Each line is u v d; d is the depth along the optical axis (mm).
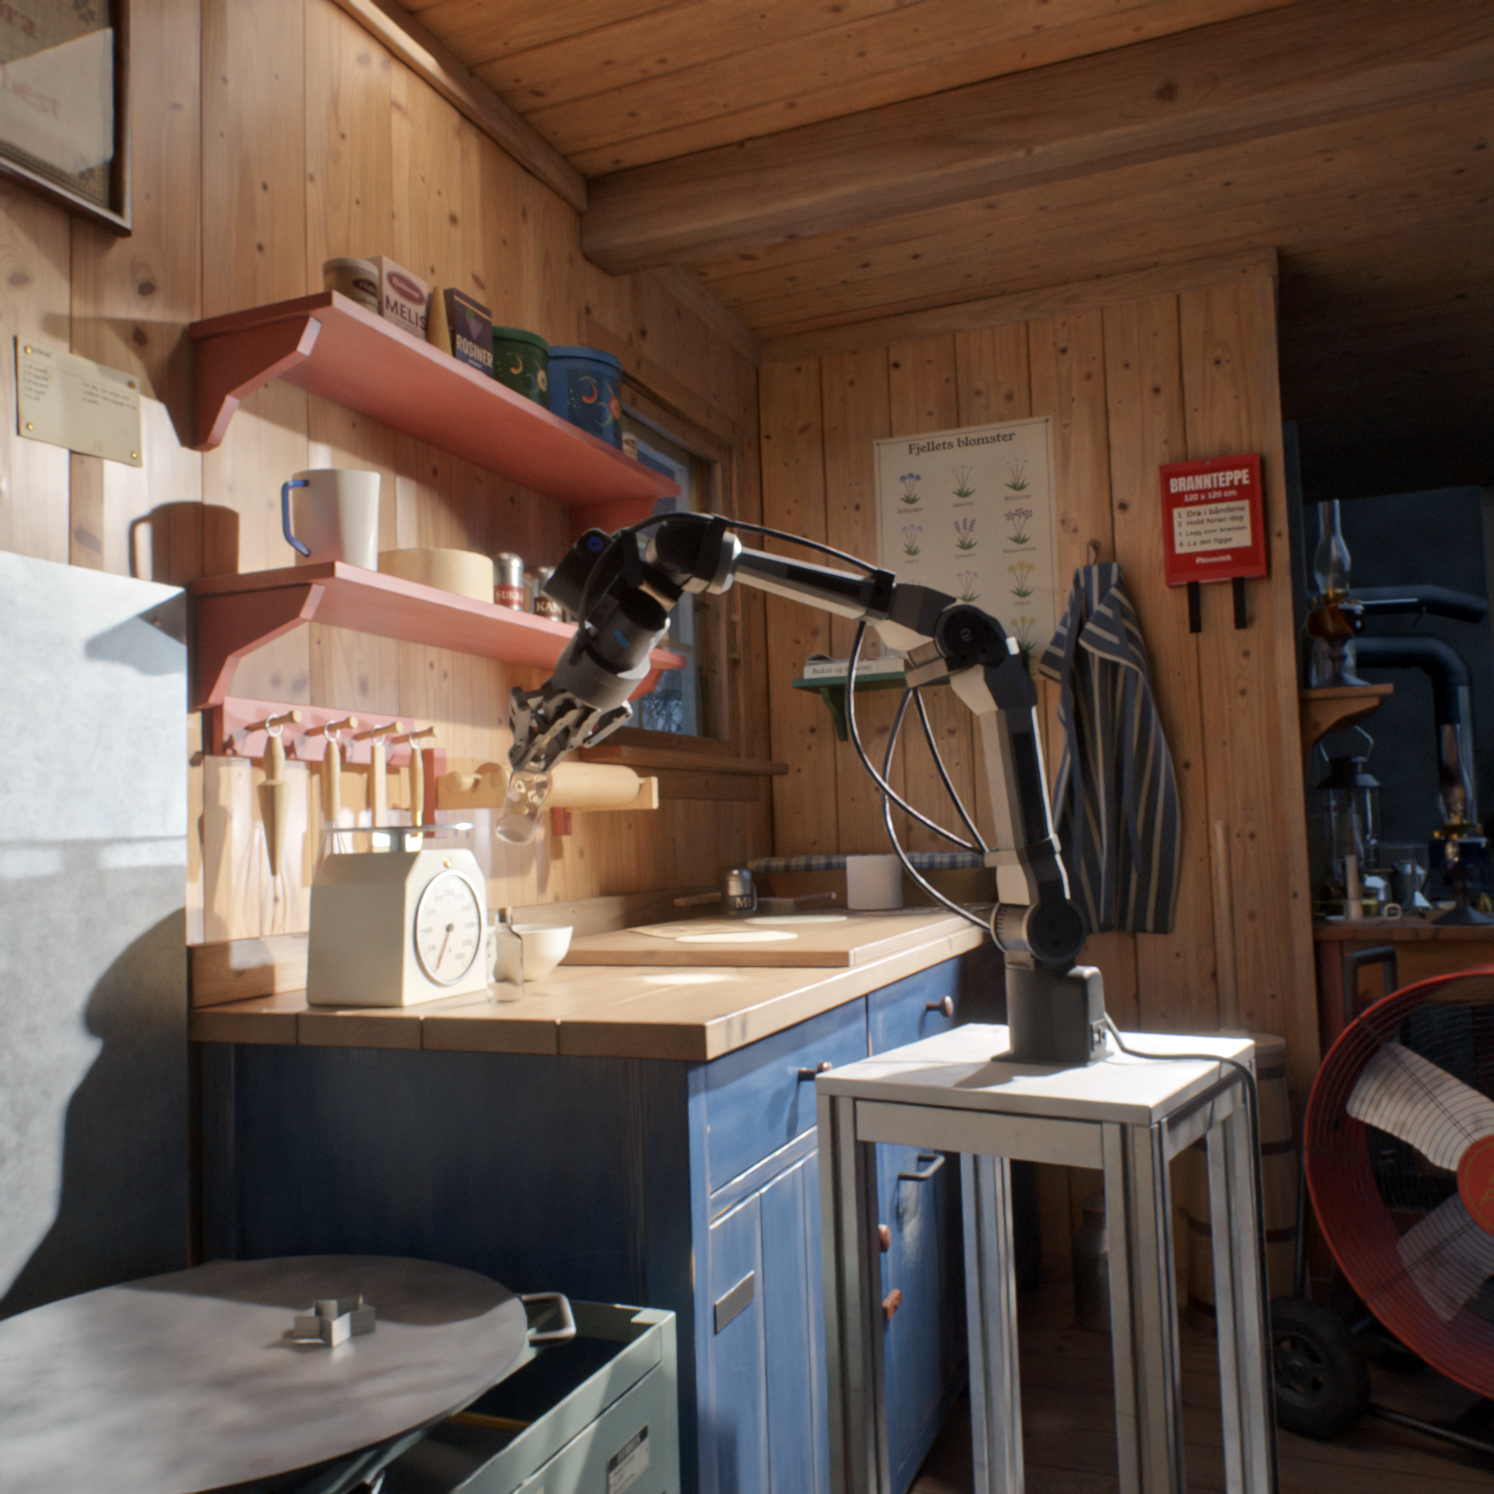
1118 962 2830
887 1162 1798
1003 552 2969
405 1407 886
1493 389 3764
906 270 2838
